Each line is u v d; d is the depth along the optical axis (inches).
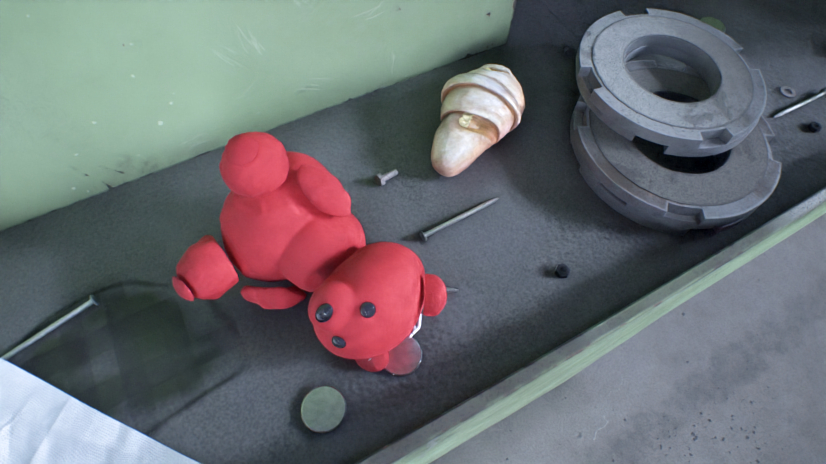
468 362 13.50
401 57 17.80
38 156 13.72
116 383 12.89
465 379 13.27
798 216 14.48
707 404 23.08
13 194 14.26
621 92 15.85
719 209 14.74
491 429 22.28
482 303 14.38
